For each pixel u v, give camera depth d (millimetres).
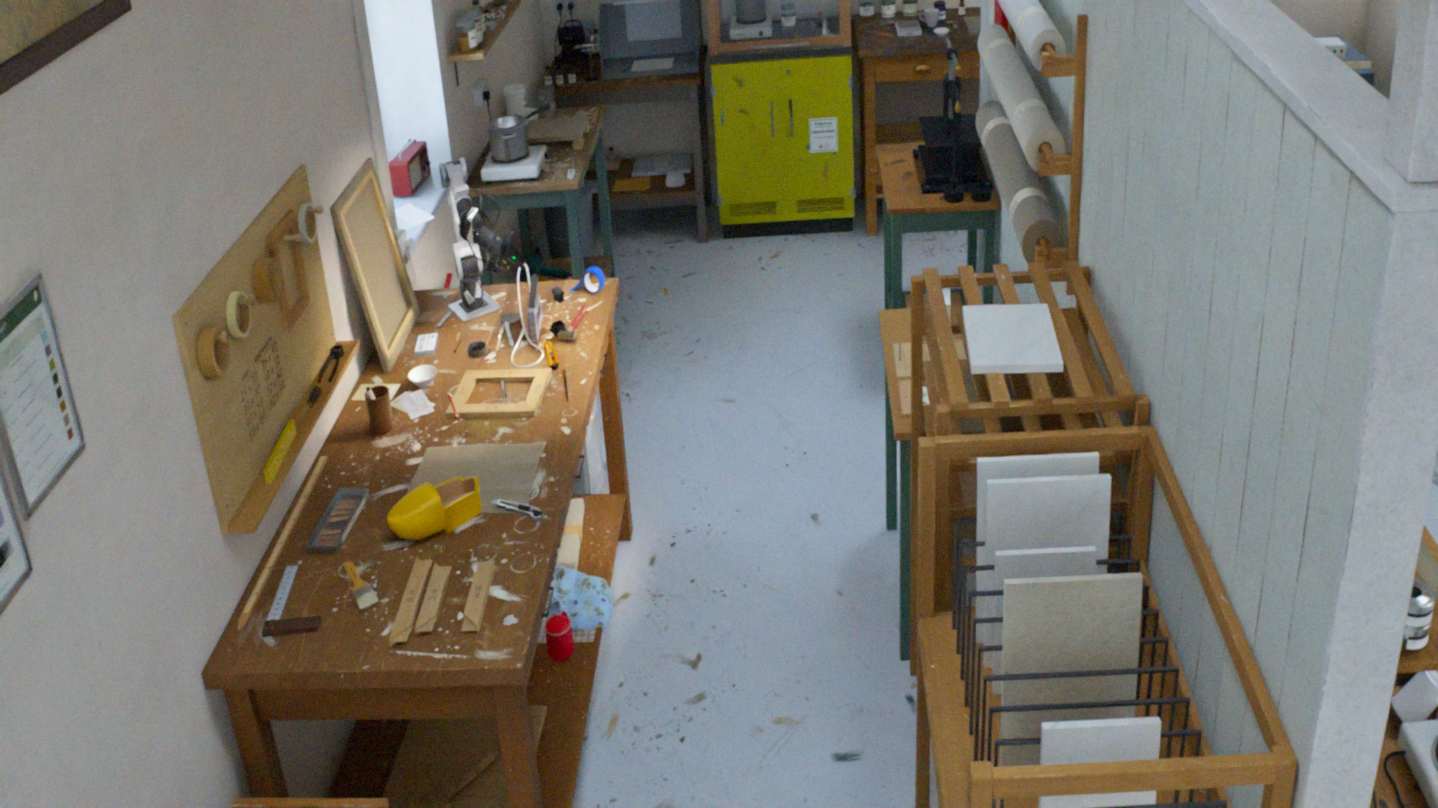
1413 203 1673
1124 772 2127
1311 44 2218
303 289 3631
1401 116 1693
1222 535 2511
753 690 4186
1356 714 2009
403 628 3037
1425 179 1680
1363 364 1821
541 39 7317
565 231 6709
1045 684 2641
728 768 3910
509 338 4258
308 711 3084
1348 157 1814
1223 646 2519
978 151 5605
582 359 4123
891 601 4499
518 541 3328
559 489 3514
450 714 3061
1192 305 2669
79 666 2473
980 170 5419
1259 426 2279
